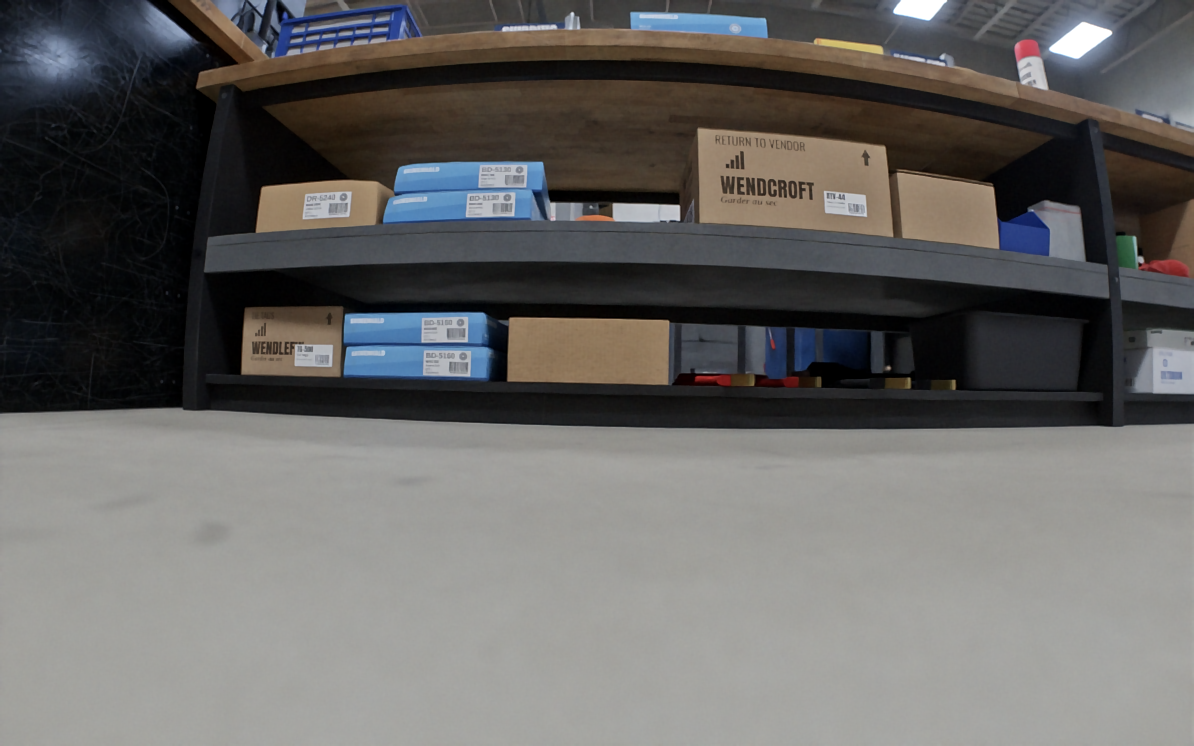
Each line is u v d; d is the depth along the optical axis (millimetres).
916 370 1234
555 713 102
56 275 705
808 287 1408
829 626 143
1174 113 4350
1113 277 954
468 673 117
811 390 990
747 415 1010
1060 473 389
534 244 977
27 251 640
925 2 4642
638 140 1412
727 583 185
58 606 110
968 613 141
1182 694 78
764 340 5742
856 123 1209
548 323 1003
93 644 97
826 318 1832
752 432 920
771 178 974
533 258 976
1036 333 1001
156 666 96
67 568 136
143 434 521
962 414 1003
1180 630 104
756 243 970
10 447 339
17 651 85
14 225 610
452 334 1010
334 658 116
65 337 733
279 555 187
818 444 704
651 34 973
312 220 1006
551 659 127
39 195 650
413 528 247
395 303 1844
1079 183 1022
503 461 500
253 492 292
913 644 126
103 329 824
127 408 899
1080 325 997
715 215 973
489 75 1026
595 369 999
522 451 585
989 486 351
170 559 164
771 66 1008
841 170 972
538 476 421
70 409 753
